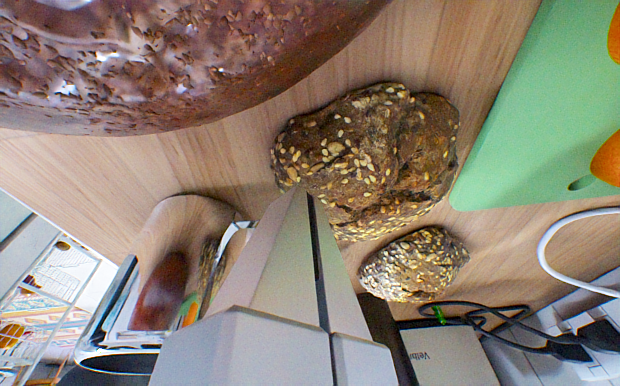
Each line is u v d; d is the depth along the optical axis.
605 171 0.154
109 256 0.222
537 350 0.340
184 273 0.127
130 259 0.132
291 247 0.059
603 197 0.201
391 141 0.114
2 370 2.404
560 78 0.116
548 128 0.137
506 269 0.297
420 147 0.118
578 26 0.101
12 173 0.147
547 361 0.428
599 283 0.332
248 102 0.069
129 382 0.397
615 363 0.298
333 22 0.050
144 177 0.156
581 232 0.242
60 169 0.147
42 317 2.523
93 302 2.332
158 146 0.140
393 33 0.105
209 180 0.161
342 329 0.057
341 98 0.121
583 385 0.370
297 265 0.057
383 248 0.228
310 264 0.061
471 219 0.213
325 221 0.081
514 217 0.215
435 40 0.108
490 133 0.138
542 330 0.431
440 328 0.413
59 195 0.163
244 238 0.180
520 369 0.493
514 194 0.179
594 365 0.323
